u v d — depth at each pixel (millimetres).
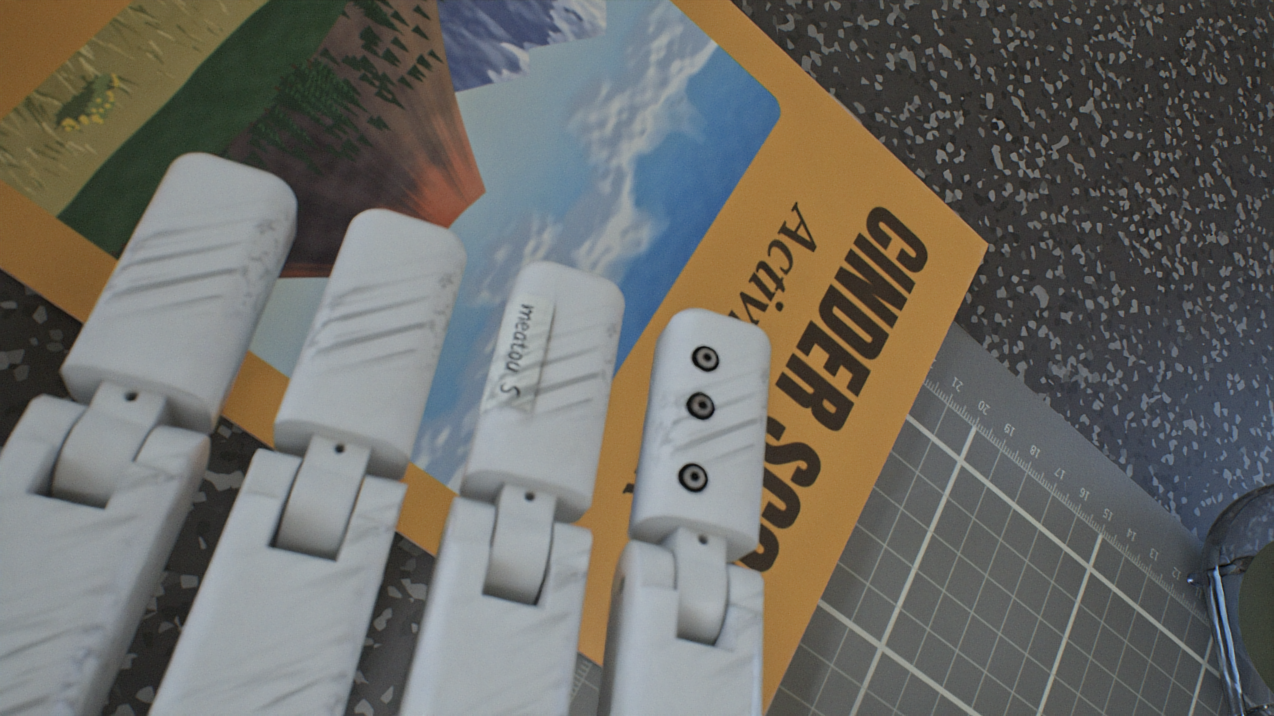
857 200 217
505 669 84
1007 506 227
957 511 220
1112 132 272
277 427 92
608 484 179
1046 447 236
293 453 98
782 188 208
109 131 152
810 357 204
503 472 95
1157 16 290
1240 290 287
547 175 184
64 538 77
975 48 252
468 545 89
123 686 145
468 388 170
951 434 223
